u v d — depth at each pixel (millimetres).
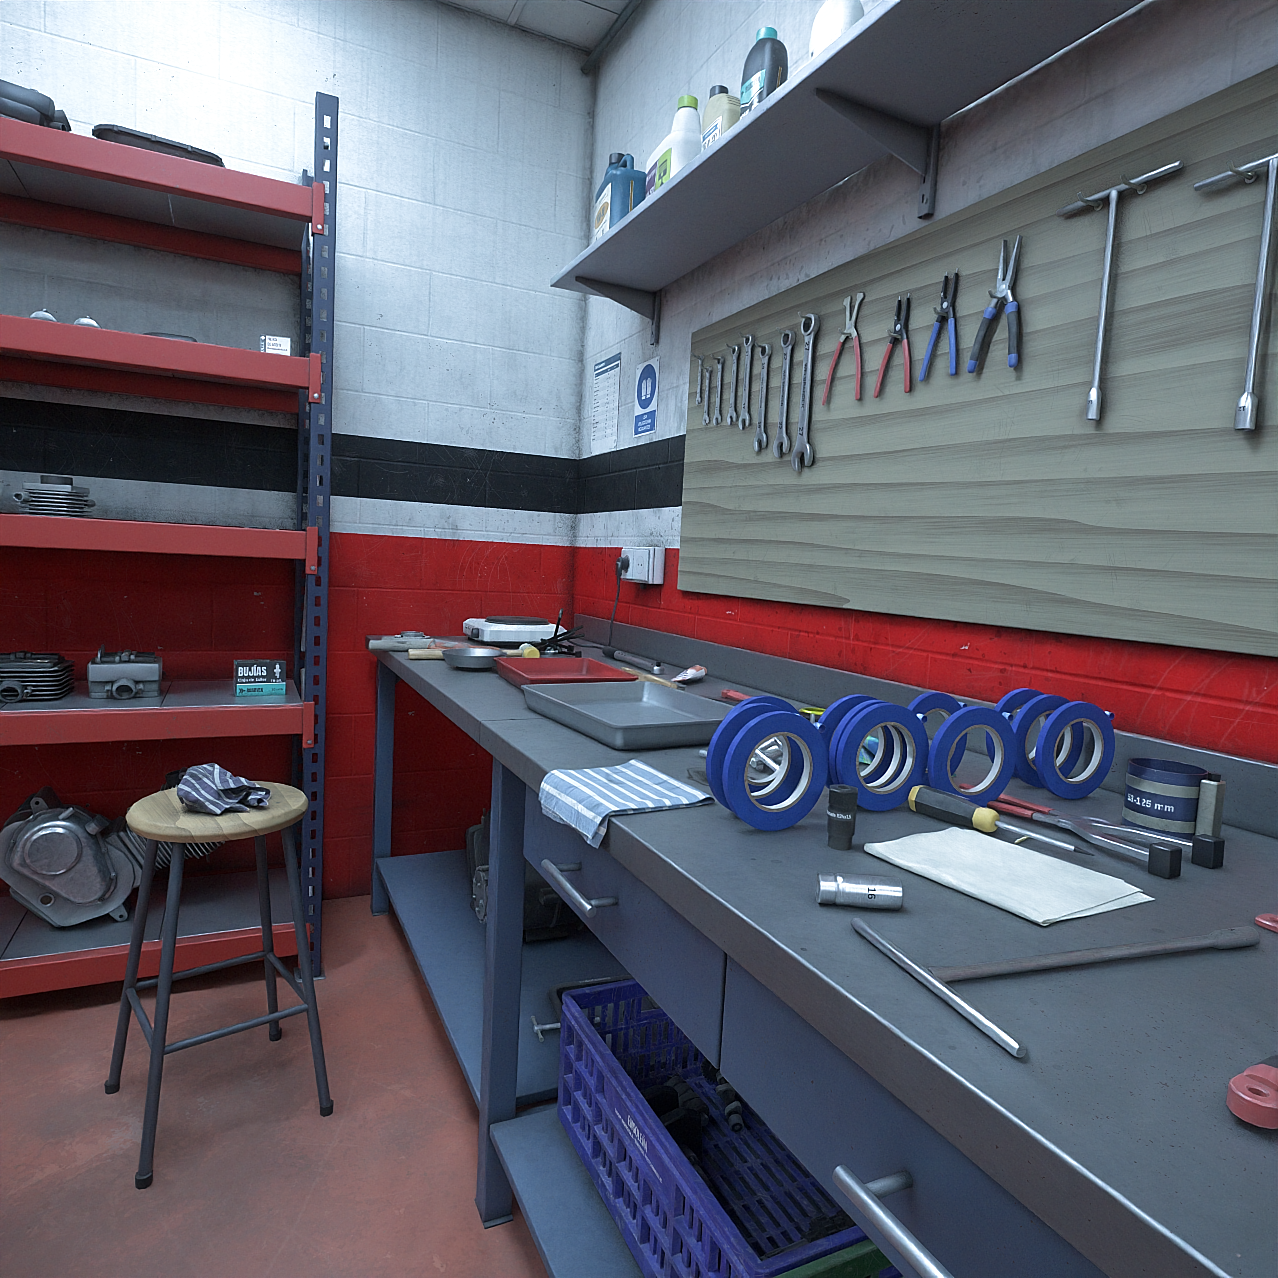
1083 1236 382
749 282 1917
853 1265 890
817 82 1280
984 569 1285
